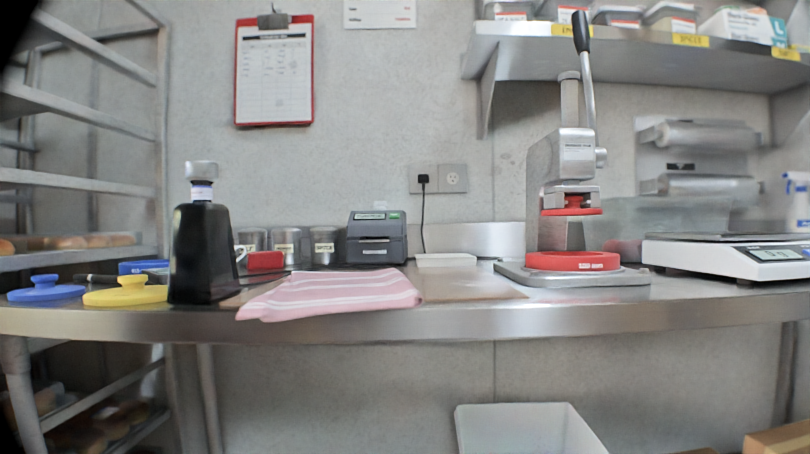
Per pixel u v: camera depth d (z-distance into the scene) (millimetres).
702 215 1168
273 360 1142
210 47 1098
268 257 904
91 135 1085
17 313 427
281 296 475
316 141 1120
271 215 1125
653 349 1179
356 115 1121
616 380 1179
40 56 1059
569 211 606
